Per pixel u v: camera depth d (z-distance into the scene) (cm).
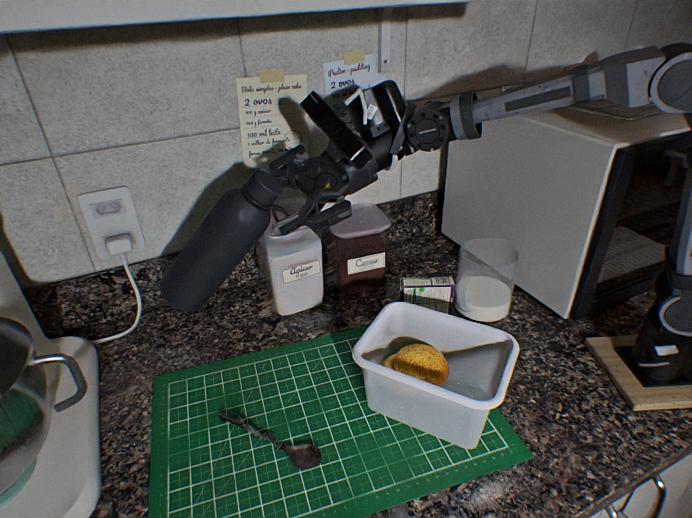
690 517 100.3
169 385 67.8
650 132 64.2
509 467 55.2
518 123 73.8
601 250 67.8
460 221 94.4
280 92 76.6
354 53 78.9
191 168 76.3
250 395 65.7
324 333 77.0
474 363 63.8
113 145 69.6
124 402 65.7
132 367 71.7
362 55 79.7
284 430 60.4
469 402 50.6
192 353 73.9
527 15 90.8
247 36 70.6
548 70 99.7
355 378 67.8
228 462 56.6
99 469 54.7
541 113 74.4
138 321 79.8
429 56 85.7
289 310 80.2
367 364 56.0
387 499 52.0
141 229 76.7
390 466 55.5
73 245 73.8
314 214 62.6
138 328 79.7
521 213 78.3
